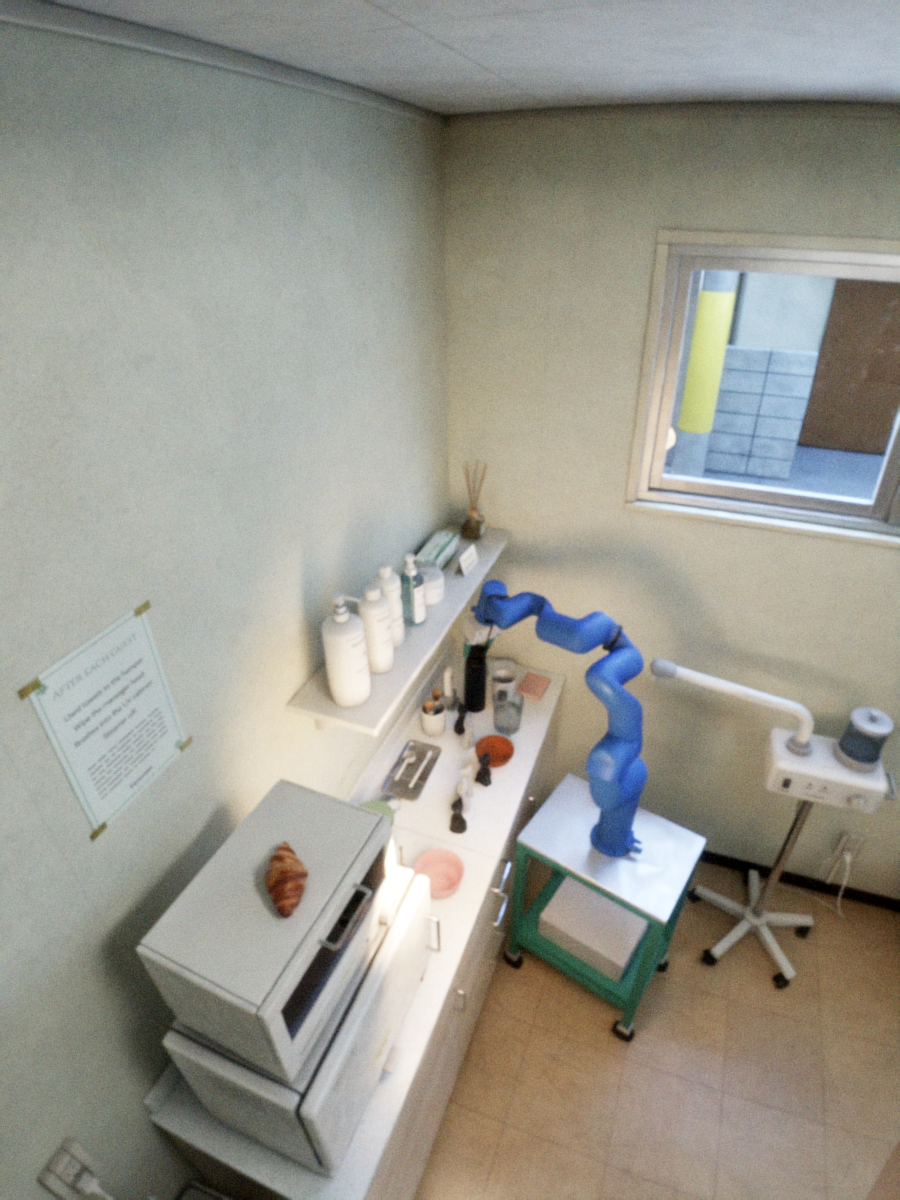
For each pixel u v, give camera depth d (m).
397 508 1.750
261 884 0.953
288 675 1.375
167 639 1.010
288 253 1.109
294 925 0.895
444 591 1.778
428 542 1.910
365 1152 1.106
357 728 1.332
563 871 1.744
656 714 2.247
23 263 0.677
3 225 0.646
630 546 1.967
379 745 1.939
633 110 1.396
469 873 1.618
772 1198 1.566
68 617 0.826
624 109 1.401
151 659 0.982
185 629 1.045
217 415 1.023
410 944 1.184
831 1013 1.979
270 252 1.064
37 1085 0.887
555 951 2.004
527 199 1.589
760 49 0.885
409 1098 1.275
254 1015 0.796
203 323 0.954
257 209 1.012
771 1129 1.710
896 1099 1.742
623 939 1.929
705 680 1.780
